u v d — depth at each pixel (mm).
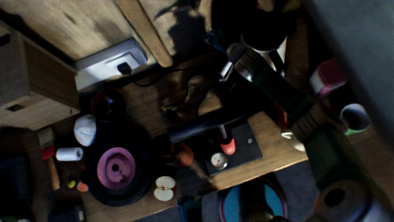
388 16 223
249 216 925
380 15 224
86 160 903
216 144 826
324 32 239
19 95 493
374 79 211
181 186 823
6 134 989
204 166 826
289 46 882
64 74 688
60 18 620
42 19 605
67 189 887
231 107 387
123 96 862
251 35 675
